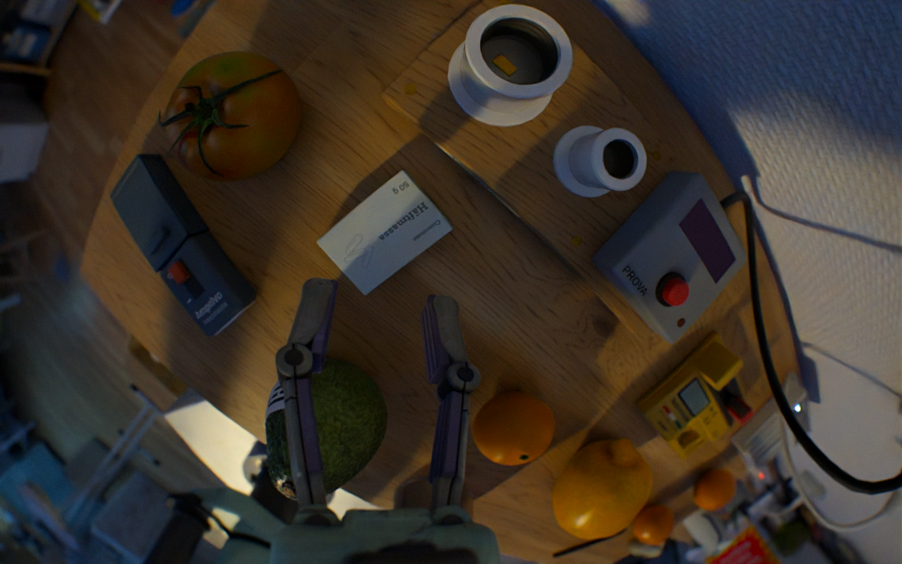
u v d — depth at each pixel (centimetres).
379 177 17.3
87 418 133.2
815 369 22.0
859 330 13.0
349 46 15.0
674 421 21.2
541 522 27.2
